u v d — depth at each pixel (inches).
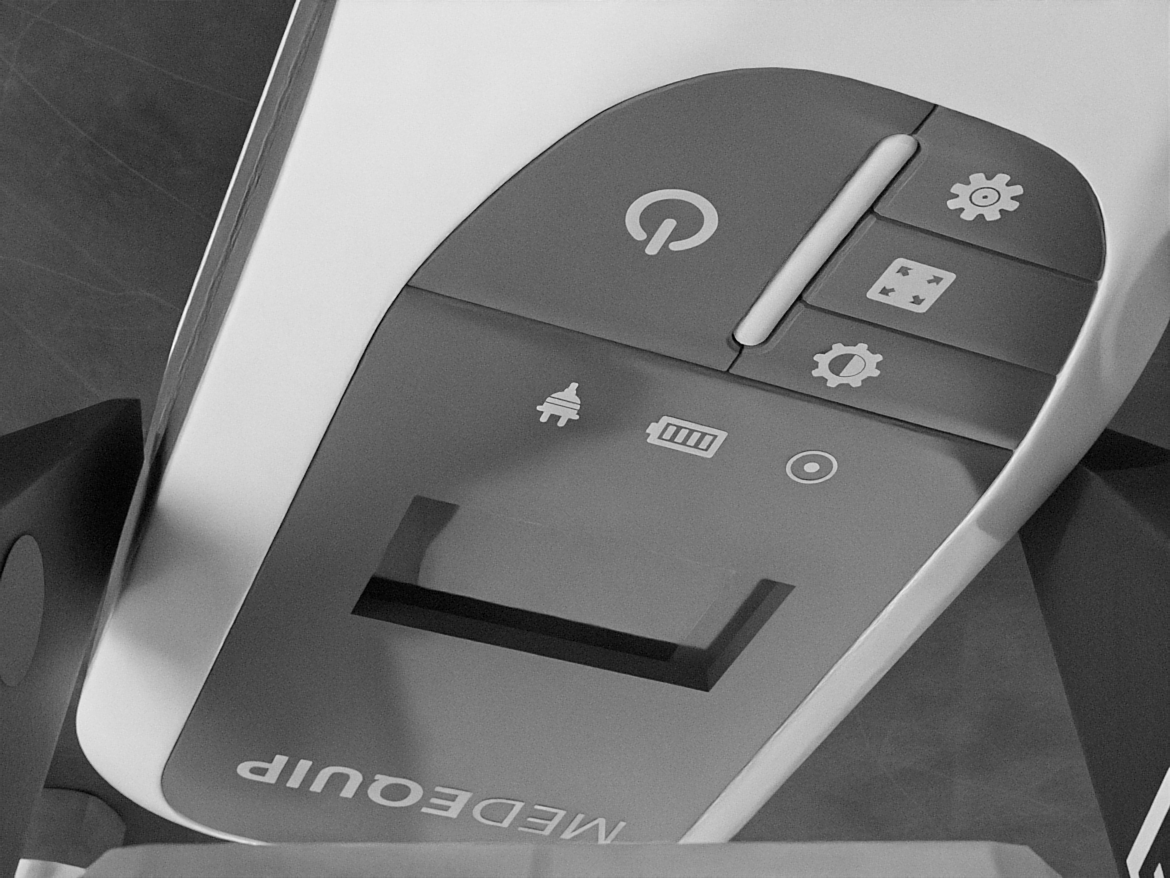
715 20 3.45
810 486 4.61
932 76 3.53
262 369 4.42
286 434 4.49
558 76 3.65
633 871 2.08
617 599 5.08
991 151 3.70
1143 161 3.71
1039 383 4.32
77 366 7.59
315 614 4.98
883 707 9.52
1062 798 10.20
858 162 3.76
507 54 3.71
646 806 5.74
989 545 4.96
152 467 5.62
